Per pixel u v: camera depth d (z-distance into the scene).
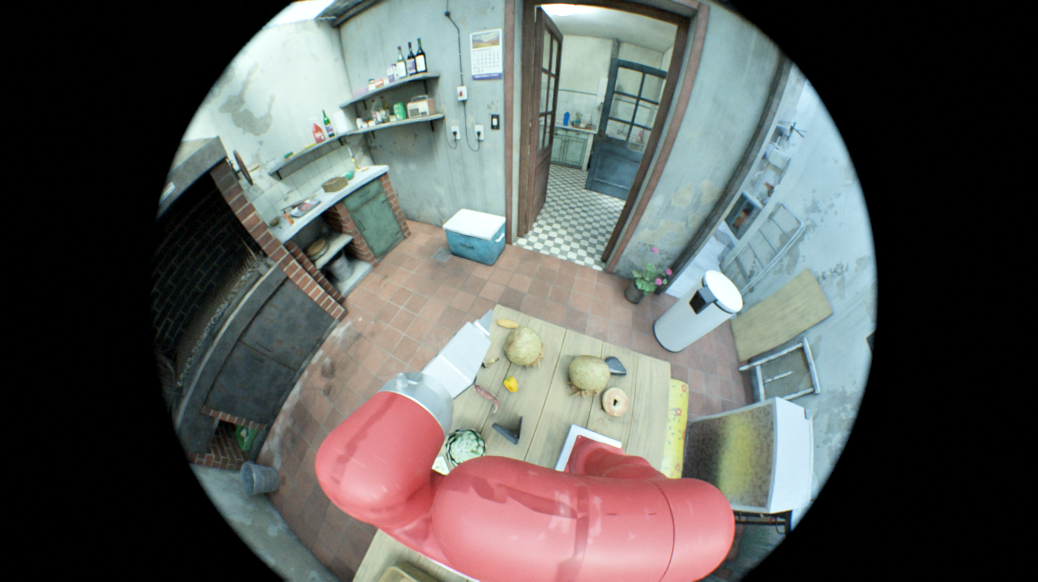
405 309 1.635
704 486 0.064
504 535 0.056
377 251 1.907
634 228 1.455
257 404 0.750
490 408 0.555
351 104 1.264
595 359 0.537
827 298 0.472
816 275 0.598
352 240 1.651
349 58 0.862
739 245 1.722
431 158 1.660
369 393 1.184
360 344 1.411
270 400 0.871
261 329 0.817
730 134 0.630
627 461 0.262
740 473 0.360
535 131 1.394
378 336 1.466
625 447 0.472
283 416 0.936
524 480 0.084
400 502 0.076
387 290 1.761
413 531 0.086
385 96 1.209
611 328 1.549
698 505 0.052
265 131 0.662
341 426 0.096
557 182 3.334
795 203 0.790
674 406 0.762
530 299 1.720
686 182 1.017
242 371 0.659
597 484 0.085
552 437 0.504
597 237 2.308
